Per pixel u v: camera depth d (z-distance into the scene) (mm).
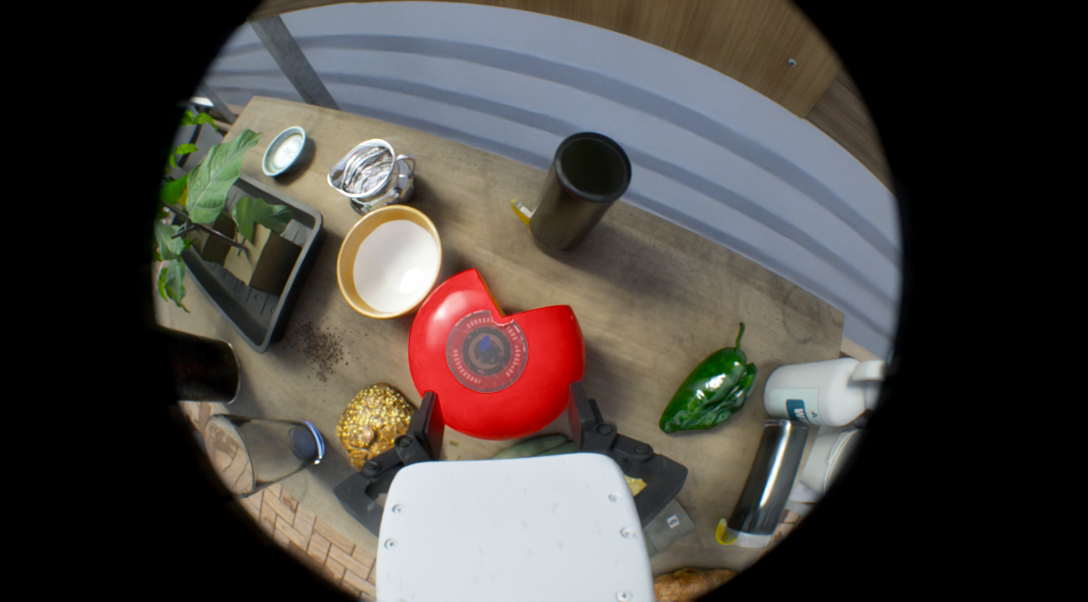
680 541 278
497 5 257
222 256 376
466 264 388
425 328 253
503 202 408
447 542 85
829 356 327
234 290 392
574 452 316
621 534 89
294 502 1008
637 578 68
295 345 367
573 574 72
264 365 360
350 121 465
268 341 324
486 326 247
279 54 482
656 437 323
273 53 481
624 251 384
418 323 259
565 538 87
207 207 225
